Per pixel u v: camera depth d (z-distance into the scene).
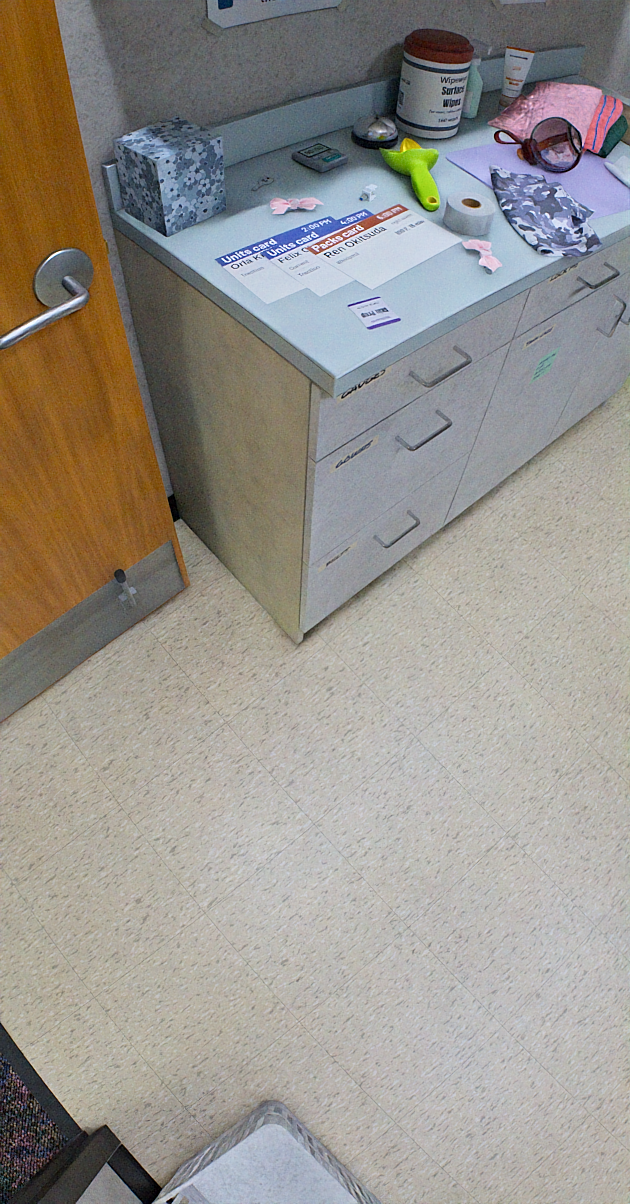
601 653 1.588
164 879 1.329
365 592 1.640
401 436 1.046
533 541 1.724
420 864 1.360
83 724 1.470
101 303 0.818
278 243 0.853
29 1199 0.756
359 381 0.779
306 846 1.372
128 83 0.750
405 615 1.617
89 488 1.093
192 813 1.394
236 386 0.958
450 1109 1.129
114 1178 0.953
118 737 1.461
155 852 1.353
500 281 0.837
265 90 0.897
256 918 1.301
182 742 1.462
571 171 1.005
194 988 1.231
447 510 1.534
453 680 1.547
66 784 1.408
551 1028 1.203
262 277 0.818
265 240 0.855
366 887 1.337
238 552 1.488
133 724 1.476
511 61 1.003
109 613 1.444
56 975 1.225
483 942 1.287
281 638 1.580
